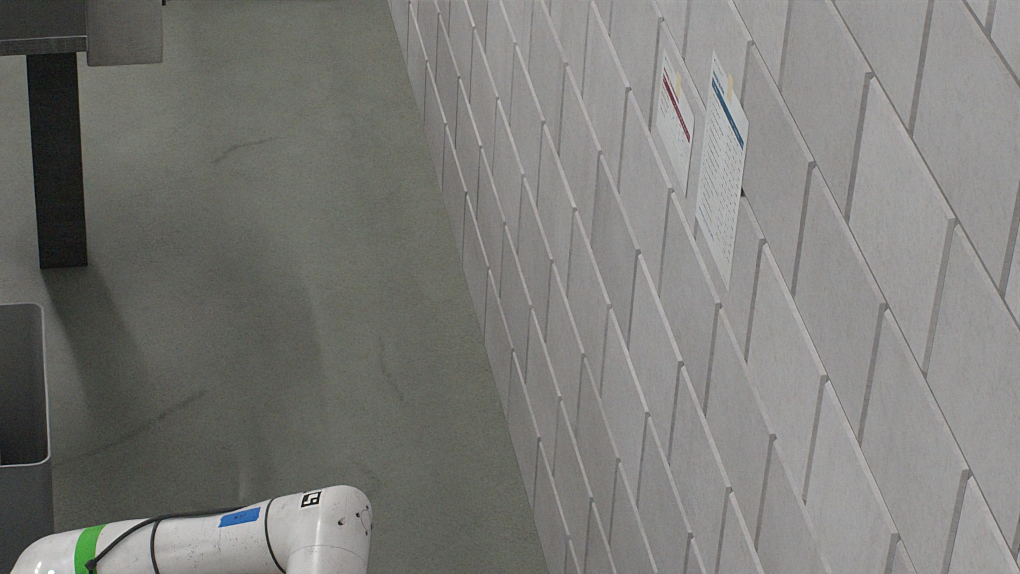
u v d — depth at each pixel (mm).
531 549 5409
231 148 6658
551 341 5152
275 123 6771
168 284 6141
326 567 3185
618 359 4529
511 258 5553
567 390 5017
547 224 5113
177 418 5715
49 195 6045
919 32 2833
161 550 3320
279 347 5954
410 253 6299
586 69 4641
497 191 5676
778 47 3397
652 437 4298
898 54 2911
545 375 5241
